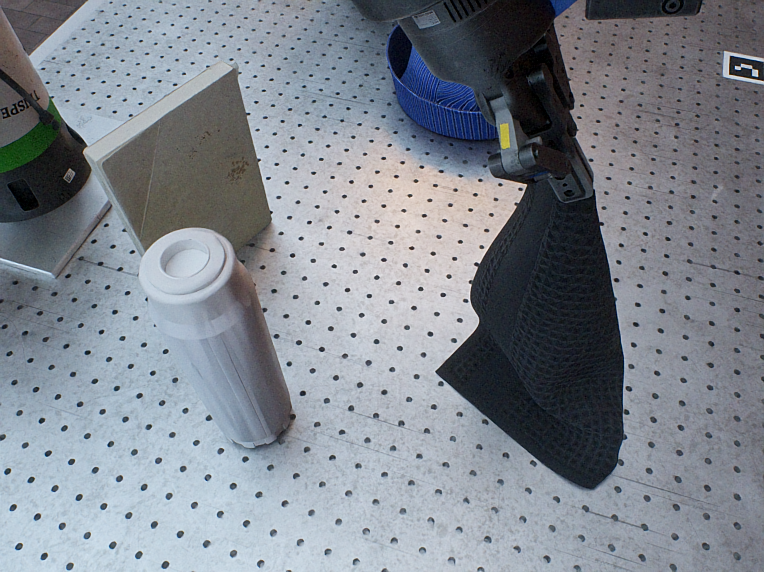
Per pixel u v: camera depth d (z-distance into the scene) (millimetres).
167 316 379
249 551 513
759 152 778
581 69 875
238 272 389
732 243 695
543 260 450
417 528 522
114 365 612
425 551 522
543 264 452
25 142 655
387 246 695
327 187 747
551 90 320
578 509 530
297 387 597
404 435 569
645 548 512
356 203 732
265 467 553
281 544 516
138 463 555
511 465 553
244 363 434
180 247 387
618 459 556
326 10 962
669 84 855
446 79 312
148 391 596
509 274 496
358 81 862
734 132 799
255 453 560
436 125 783
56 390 597
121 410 585
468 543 515
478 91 307
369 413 582
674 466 551
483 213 722
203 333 387
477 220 716
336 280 669
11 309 650
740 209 724
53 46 918
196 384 453
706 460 560
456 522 525
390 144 792
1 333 633
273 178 756
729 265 677
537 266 458
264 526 524
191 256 388
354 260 684
